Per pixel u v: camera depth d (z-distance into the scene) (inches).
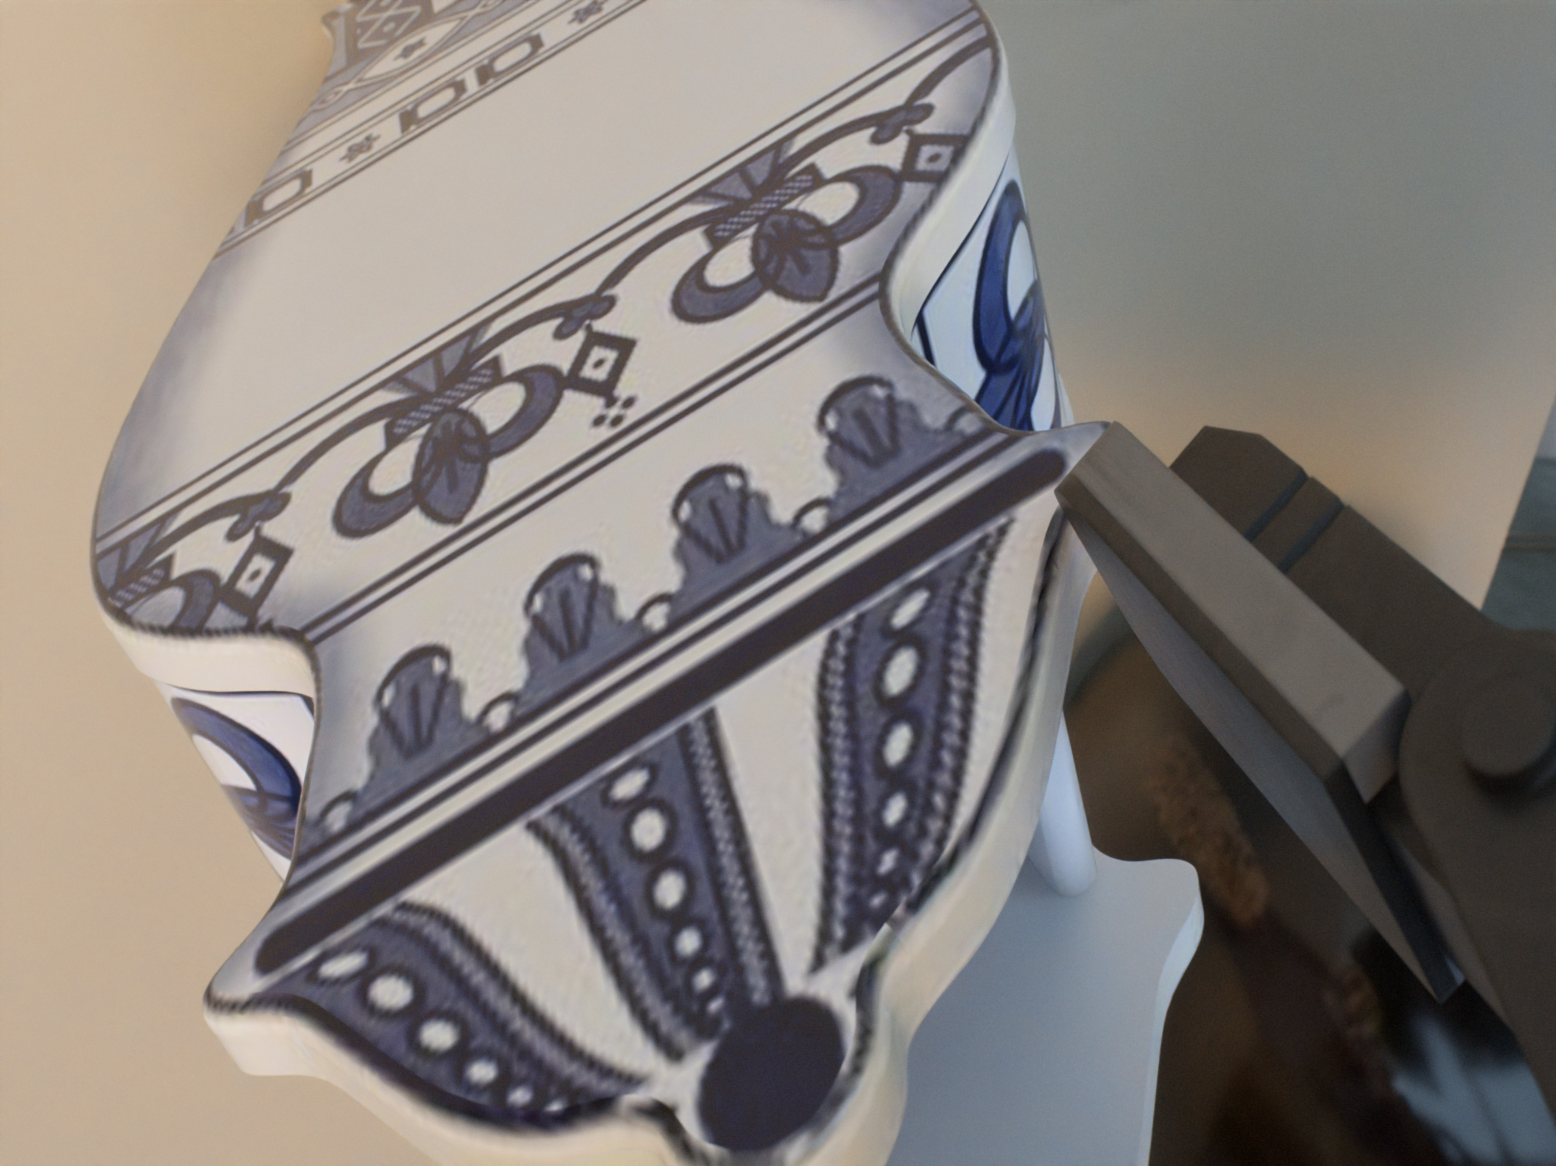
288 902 4.75
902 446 5.15
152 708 15.36
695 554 5.19
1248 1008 13.38
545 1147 3.74
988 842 3.87
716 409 5.80
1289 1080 12.95
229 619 6.18
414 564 5.89
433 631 5.50
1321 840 3.75
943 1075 5.71
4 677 14.70
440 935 4.37
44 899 15.91
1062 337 17.02
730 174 7.28
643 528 5.43
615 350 6.48
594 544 5.48
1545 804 2.75
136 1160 17.85
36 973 16.28
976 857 3.84
